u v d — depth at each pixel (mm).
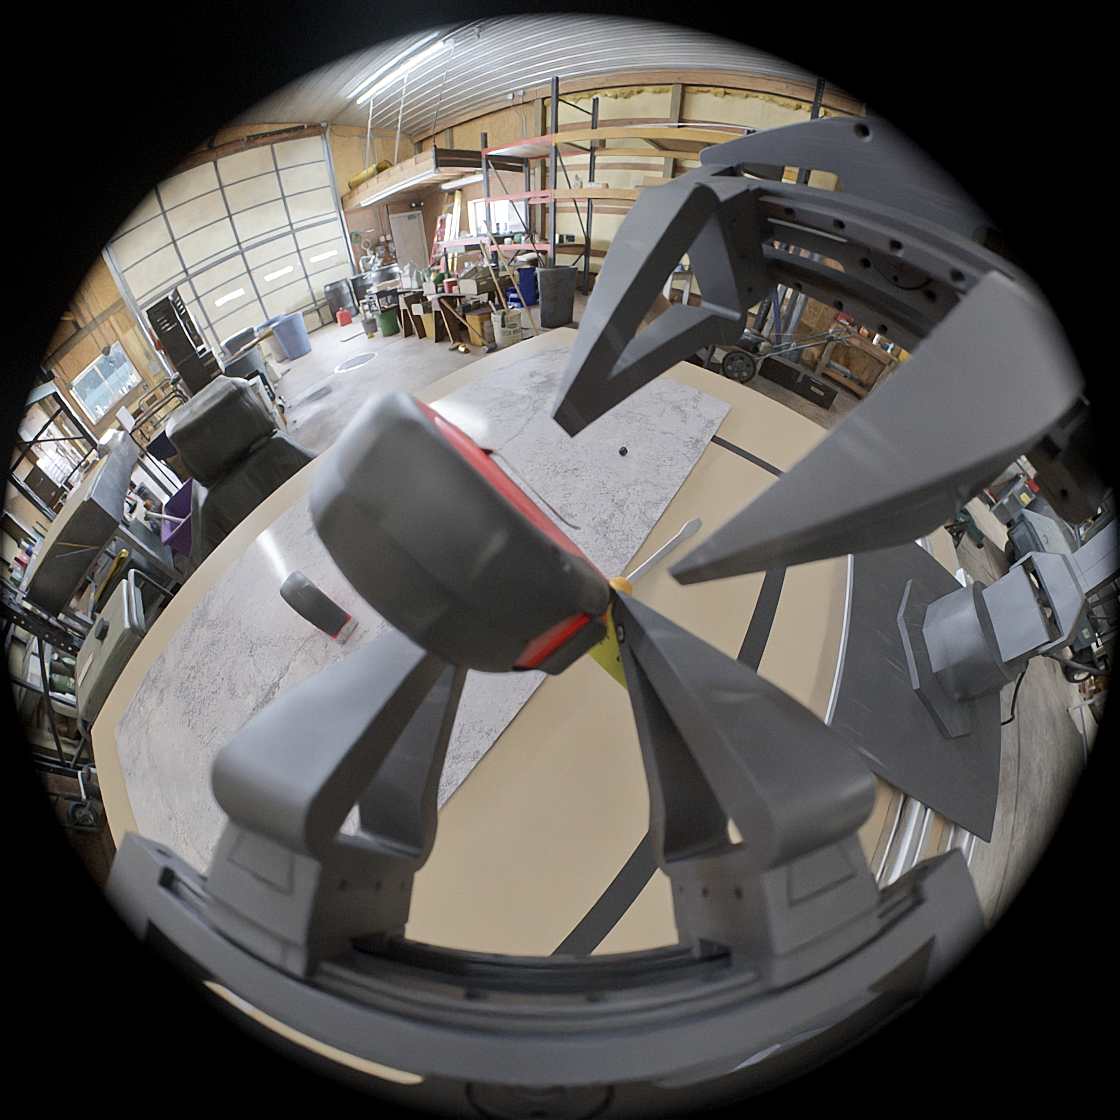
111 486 616
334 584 299
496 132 2345
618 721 242
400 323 3403
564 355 609
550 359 594
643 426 456
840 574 323
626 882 171
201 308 2218
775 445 464
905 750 165
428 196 3759
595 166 2581
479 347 2780
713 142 1213
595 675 263
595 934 147
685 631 68
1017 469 1589
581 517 351
